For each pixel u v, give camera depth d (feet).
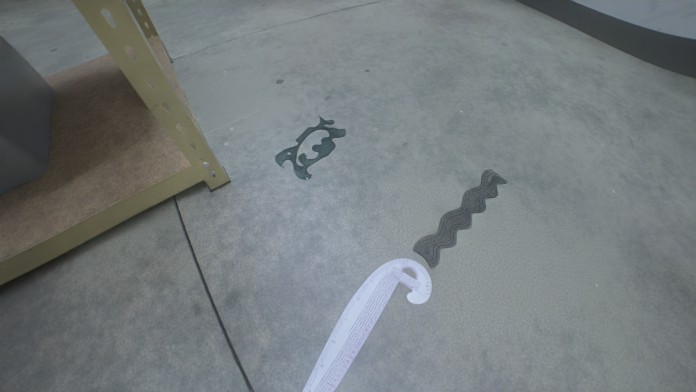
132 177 1.195
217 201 1.423
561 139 1.784
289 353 1.005
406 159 1.623
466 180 1.535
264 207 1.407
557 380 0.911
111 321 1.031
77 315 1.031
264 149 1.654
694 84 2.443
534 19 3.309
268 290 1.154
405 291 1.160
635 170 1.622
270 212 1.390
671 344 0.974
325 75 2.157
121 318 1.042
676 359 0.942
